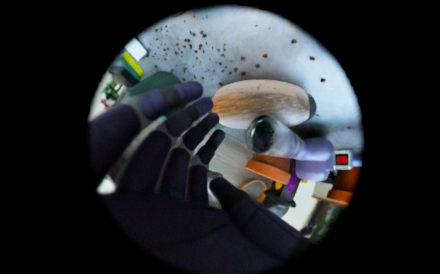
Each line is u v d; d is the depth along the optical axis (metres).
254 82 0.065
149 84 0.093
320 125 0.077
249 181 0.323
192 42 0.052
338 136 0.057
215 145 0.074
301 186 0.542
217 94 0.093
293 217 0.487
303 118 0.053
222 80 0.112
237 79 0.099
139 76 0.117
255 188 0.383
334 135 0.063
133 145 0.267
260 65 0.063
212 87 0.138
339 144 0.062
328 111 0.050
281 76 0.062
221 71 0.094
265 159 0.159
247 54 0.056
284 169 0.137
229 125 0.110
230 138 0.387
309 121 0.089
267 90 0.057
